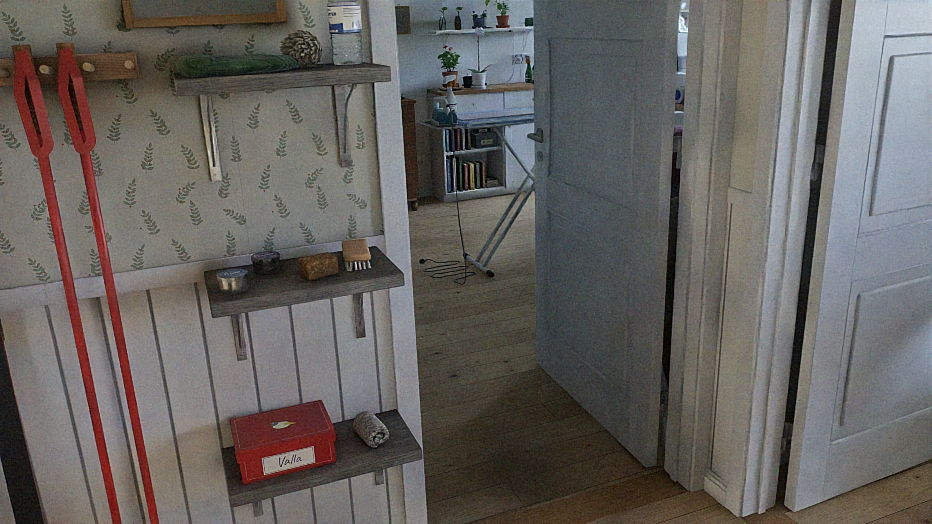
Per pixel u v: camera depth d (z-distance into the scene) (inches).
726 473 87.22
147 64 55.93
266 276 59.66
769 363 80.25
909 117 75.60
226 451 66.16
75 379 60.36
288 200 62.76
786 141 72.46
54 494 62.31
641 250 89.08
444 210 227.38
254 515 69.68
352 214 65.20
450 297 156.81
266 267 59.74
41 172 50.58
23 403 59.37
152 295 60.78
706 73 76.60
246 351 64.95
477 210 225.80
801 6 68.62
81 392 60.82
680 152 83.02
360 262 60.29
